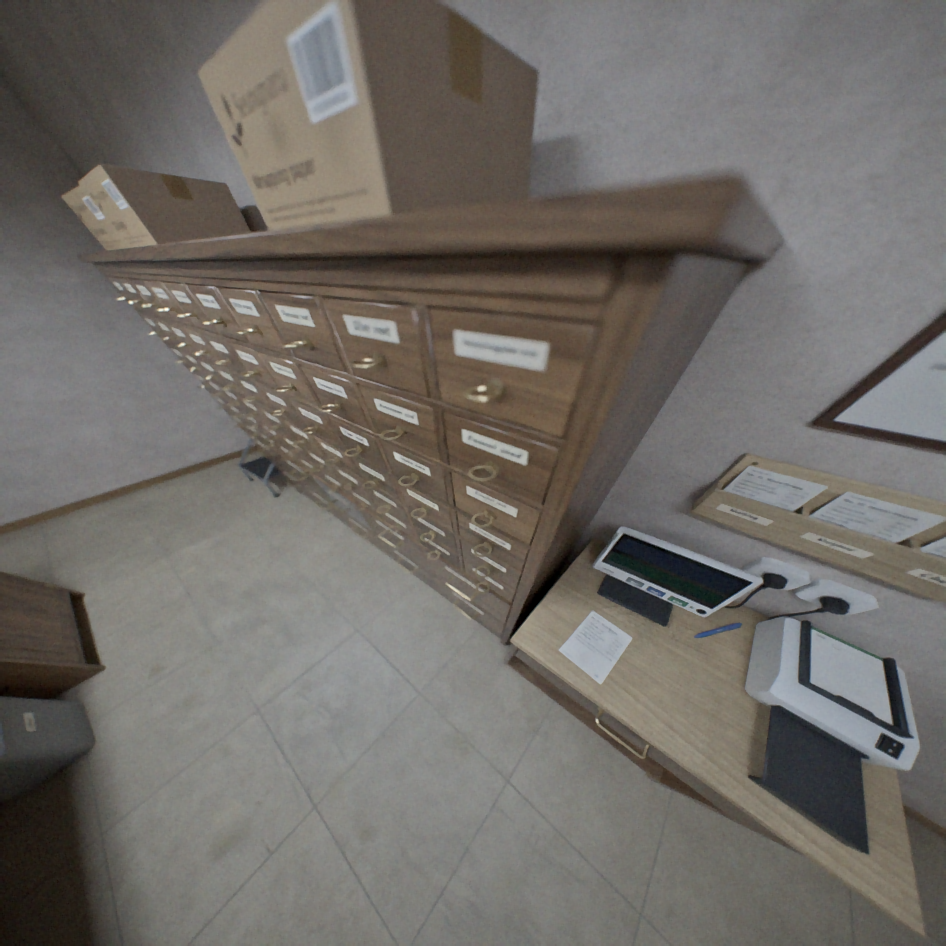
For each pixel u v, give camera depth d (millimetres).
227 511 2052
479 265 215
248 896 797
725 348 421
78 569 1652
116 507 2079
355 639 1350
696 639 663
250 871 830
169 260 540
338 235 254
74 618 1344
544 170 408
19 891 801
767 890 810
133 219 698
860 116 259
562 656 632
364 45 216
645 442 595
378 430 540
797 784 454
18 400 1632
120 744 1049
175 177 684
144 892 801
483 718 1116
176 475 2366
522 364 256
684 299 214
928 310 304
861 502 435
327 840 876
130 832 886
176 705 1143
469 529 606
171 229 719
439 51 248
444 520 661
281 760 1018
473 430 365
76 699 1158
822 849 423
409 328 310
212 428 2372
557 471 322
